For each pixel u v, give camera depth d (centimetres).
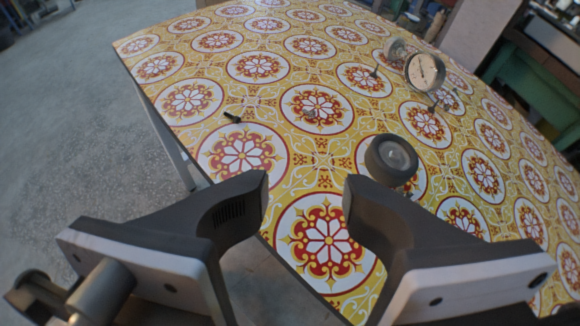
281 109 30.1
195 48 37.2
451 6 108.1
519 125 40.2
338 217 22.9
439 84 33.6
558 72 47.0
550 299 18.4
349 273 19.9
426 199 25.2
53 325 26.7
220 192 8.3
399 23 89.6
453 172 28.1
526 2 43.6
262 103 30.4
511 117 41.3
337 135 28.7
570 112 53.6
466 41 54.4
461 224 23.8
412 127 31.8
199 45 37.9
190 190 96.7
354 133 29.3
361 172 26.1
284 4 54.3
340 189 24.6
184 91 30.4
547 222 25.5
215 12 47.8
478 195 26.6
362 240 8.7
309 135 28.2
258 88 32.0
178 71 33.0
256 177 9.8
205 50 36.9
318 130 28.8
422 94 37.4
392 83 37.5
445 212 24.5
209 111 28.6
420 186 26.1
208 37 39.8
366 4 236.6
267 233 21.2
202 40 39.0
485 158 31.0
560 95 54.4
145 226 5.9
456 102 38.5
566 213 27.3
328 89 33.7
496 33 45.6
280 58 37.1
